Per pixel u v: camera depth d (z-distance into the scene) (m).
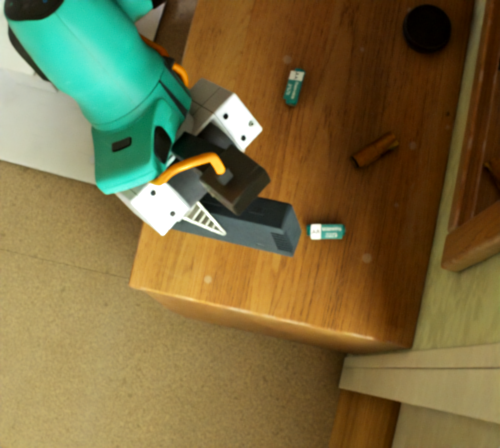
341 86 1.256
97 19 0.755
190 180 0.854
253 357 1.995
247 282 1.218
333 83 1.257
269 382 1.988
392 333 1.209
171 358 1.994
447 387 0.923
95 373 1.989
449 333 0.993
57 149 2.047
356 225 1.229
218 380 1.988
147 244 1.224
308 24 1.269
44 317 2.005
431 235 1.227
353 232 1.228
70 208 2.040
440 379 0.966
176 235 1.226
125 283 2.017
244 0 1.274
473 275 0.938
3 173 2.051
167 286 1.216
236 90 1.255
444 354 0.975
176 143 0.852
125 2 0.838
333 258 1.222
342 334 1.223
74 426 1.972
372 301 1.215
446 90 1.256
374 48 1.264
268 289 1.216
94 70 0.771
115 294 2.013
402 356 1.245
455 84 1.258
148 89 0.804
